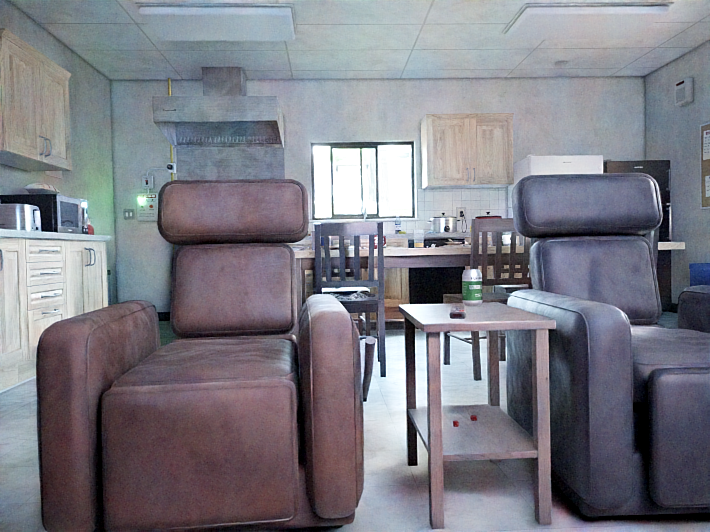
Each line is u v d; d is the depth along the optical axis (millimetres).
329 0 4306
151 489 1314
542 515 1508
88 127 5563
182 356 1591
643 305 2114
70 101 5186
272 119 5441
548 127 6413
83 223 4350
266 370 1436
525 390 1830
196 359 1530
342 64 5791
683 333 1826
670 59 5898
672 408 1385
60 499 1323
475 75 6265
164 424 1314
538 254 2177
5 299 3069
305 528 1515
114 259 6152
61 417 1319
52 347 1316
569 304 1558
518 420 1917
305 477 1442
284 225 2123
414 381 1923
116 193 6181
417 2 4375
